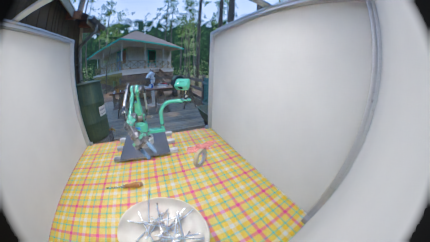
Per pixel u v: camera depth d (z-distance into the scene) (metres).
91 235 0.203
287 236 0.305
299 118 0.444
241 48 0.696
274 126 0.571
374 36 0.109
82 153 0.648
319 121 0.365
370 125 0.175
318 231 0.109
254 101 0.678
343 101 0.273
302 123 0.433
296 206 0.435
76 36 1.061
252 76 0.661
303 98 0.417
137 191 0.504
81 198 0.338
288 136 0.502
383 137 0.064
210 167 0.734
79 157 0.593
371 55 0.149
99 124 1.394
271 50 0.511
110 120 3.064
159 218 0.317
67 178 0.388
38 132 0.225
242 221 0.406
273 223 0.378
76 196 0.331
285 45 0.438
